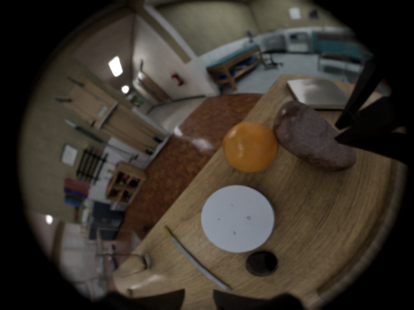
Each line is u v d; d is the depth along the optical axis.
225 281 0.080
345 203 0.059
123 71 2.173
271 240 0.095
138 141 1.701
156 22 0.506
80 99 0.655
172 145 1.892
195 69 1.502
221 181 0.183
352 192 0.058
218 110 1.694
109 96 0.982
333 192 0.078
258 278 0.066
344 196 0.064
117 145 1.472
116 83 2.553
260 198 0.101
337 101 0.096
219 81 1.892
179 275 0.109
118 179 1.626
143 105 6.993
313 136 0.073
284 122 0.089
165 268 0.128
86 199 1.229
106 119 1.125
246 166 0.119
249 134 0.107
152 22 0.497
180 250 0.144
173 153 1.728
